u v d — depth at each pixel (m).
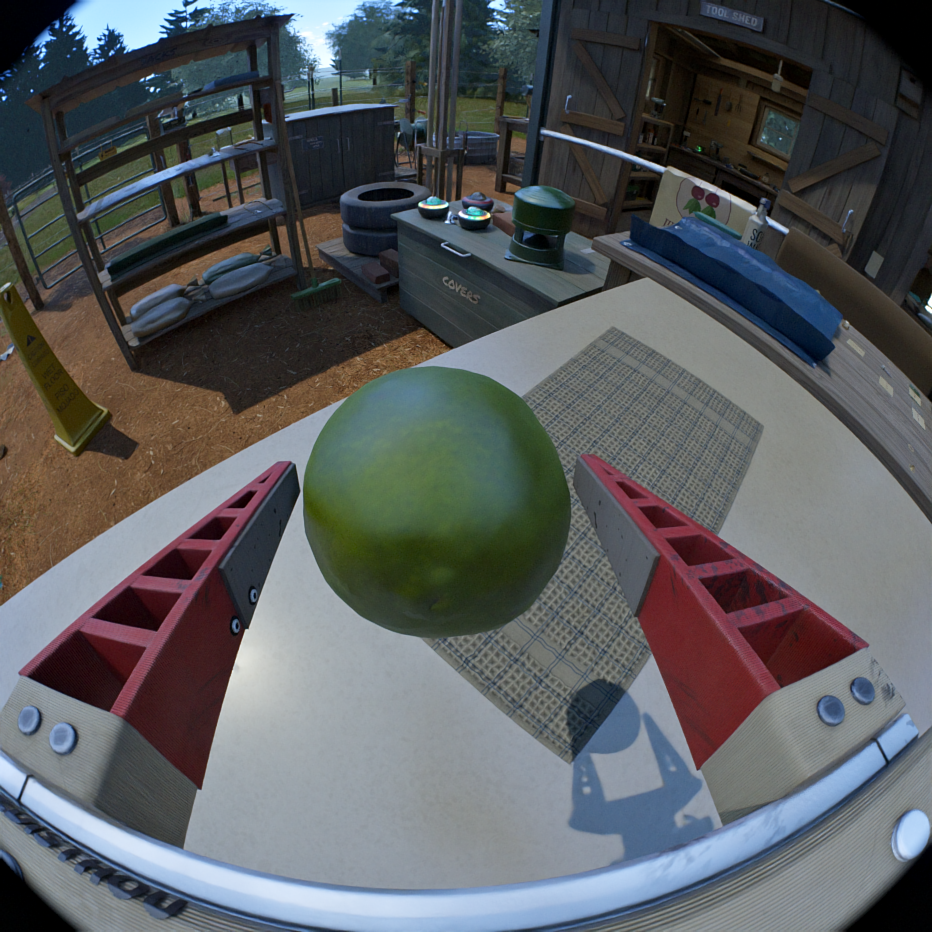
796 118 2.525
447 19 1.543
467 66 16.336
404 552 0.079
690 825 0.267
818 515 0.504
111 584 0.385
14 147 16.458
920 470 0.572
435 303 1.901
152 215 3.904
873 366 0.826
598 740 0.333
